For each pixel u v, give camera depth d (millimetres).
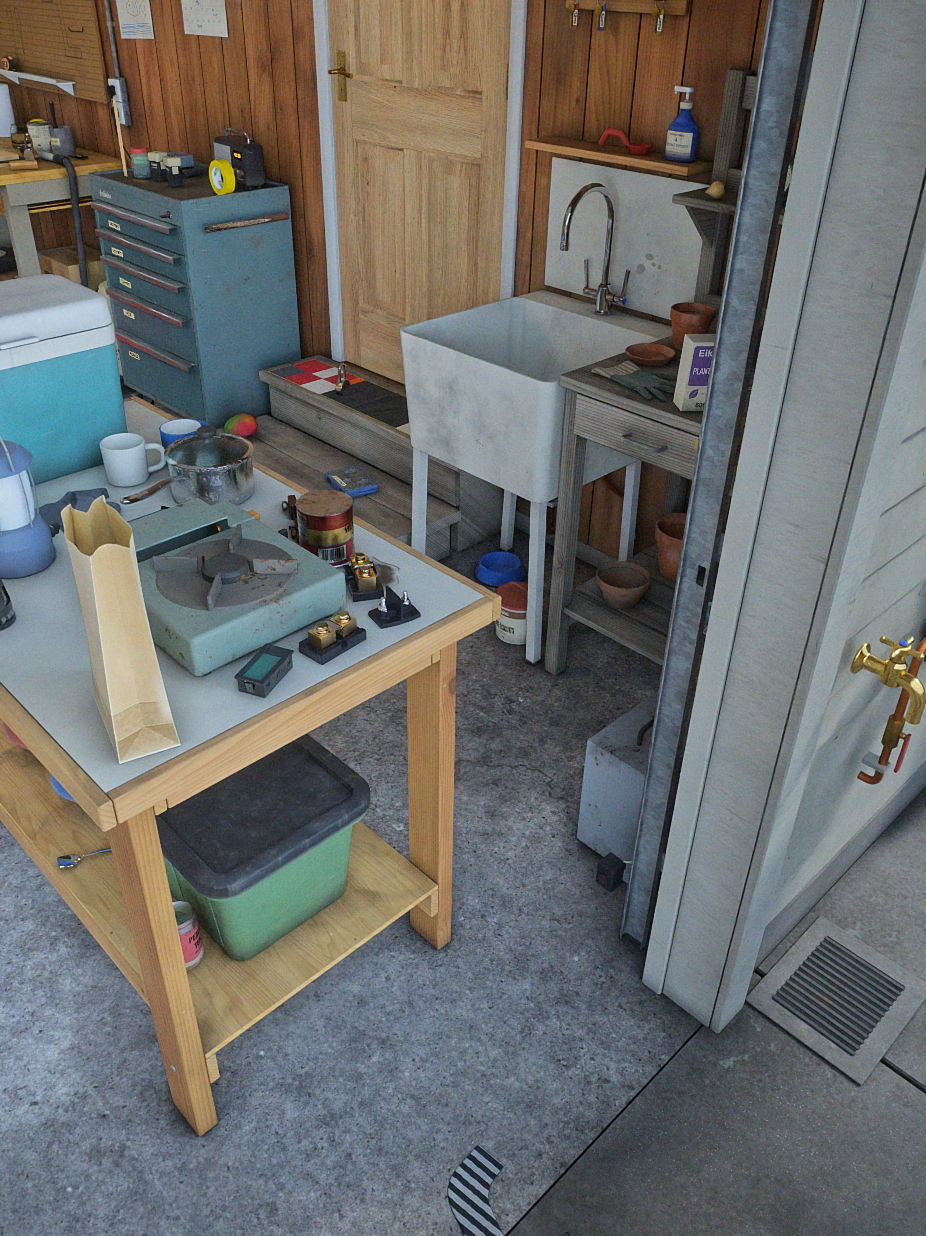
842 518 1309
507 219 3049
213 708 1359
